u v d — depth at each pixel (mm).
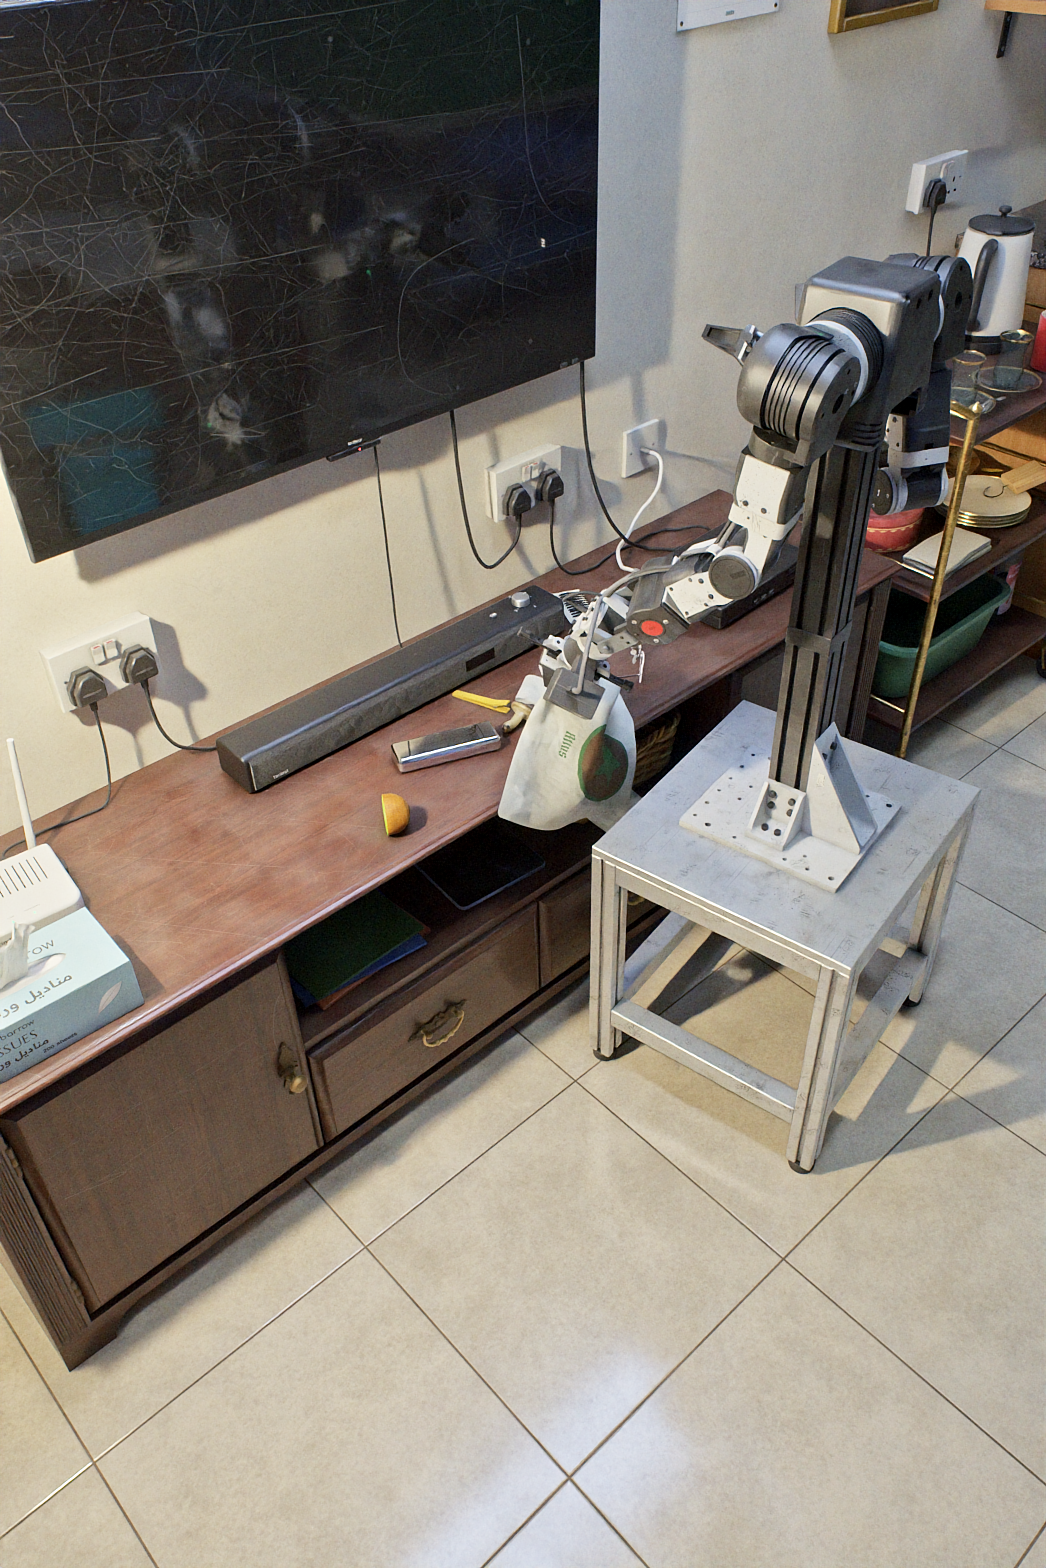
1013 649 2746
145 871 1645
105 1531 1538
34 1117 1420
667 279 2129
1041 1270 1773
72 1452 1610
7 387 1393
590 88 1754
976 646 2758
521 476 2064
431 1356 1693
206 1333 1725
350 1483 1572
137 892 1614
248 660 1886
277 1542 1523
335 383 1688
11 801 1717
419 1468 1584
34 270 1356
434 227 1682
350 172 1559
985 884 2376
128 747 1809
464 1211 1860
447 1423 1625
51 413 1440
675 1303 1744
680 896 1724
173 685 1813
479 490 2054
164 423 1543
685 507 2418
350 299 1643
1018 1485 1557
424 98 1583
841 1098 2004
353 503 1885
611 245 2004
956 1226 1827
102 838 1698
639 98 1904
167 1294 1770
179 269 1466
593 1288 1763
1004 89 2550
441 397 1826
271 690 1945
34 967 1417
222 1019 1562
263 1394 1659
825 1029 1694
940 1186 1878
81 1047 1420
